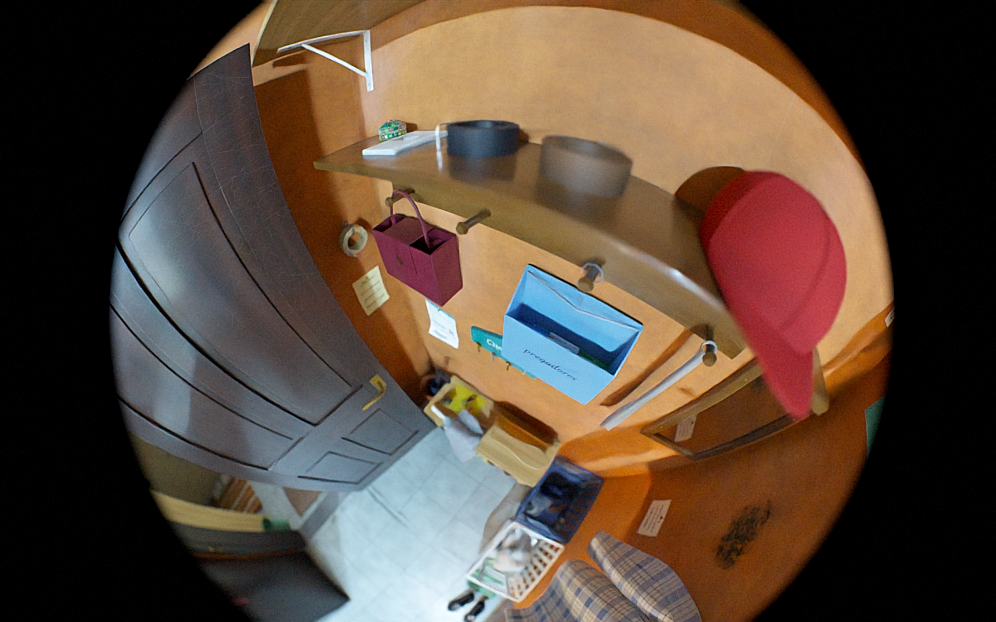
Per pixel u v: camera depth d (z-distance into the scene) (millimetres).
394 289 948
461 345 991
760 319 93
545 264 455
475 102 286
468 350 982
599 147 202
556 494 1306
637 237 148
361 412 856
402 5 133
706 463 500
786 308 80
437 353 1291
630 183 222
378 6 112
